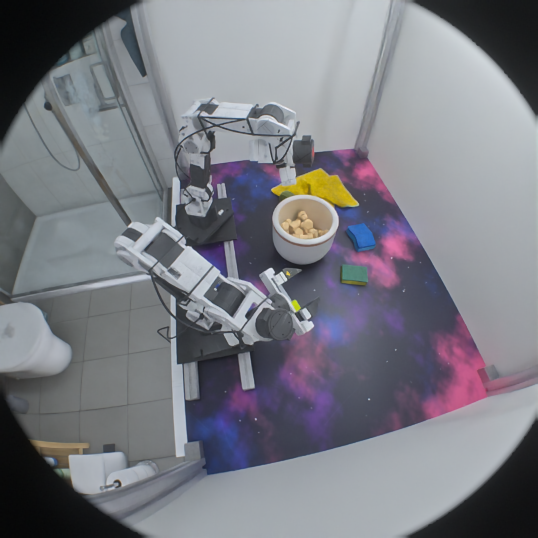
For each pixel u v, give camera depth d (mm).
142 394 1420
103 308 1694
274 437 605
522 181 504
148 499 297
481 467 197
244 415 631
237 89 888
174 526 230
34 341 1110
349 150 1200
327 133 1115
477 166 620
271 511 251
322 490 291
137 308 1700
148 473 1132
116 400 1395
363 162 1154
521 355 564
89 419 1331
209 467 567
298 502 265
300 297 802
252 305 786
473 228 674
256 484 392
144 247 425
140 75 1496
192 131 574
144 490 282
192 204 791
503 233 583
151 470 1176
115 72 1345
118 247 473
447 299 800
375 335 740
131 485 299
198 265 468
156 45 710
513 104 466
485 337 682
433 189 803
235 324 455
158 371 1491
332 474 357
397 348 720
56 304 1699
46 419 1304
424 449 350
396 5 672
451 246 770
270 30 742
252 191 1046
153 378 1469
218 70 820
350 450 514
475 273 692
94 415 1344
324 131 1104
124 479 952
